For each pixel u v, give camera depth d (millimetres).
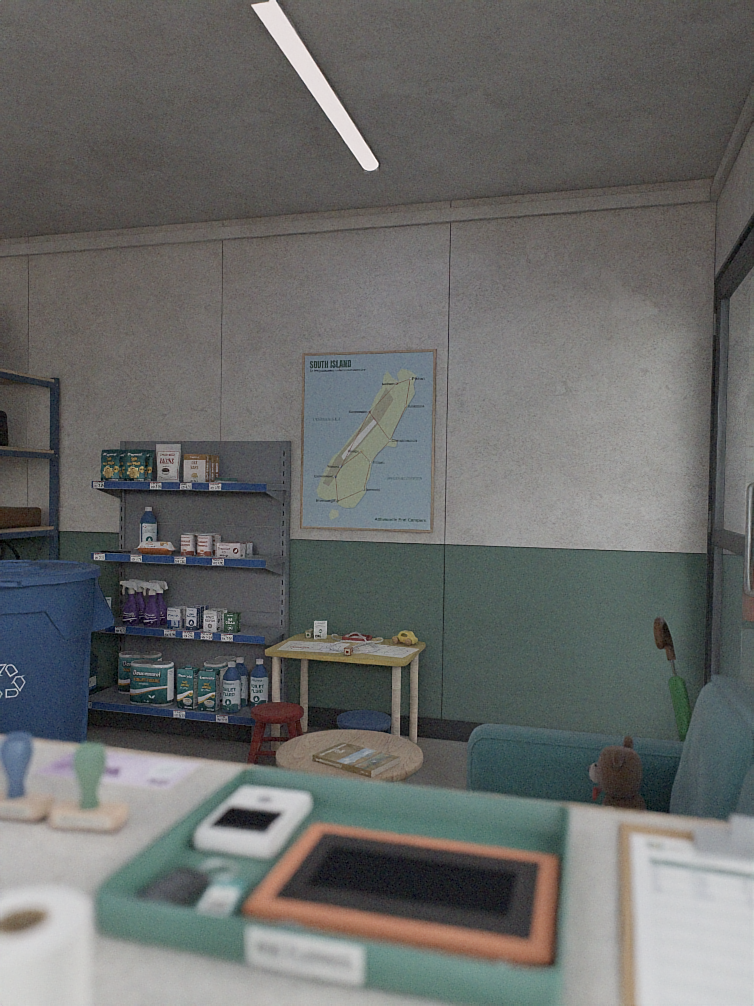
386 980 443
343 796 699
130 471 3835
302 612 3904
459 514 3680
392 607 3778
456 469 3680
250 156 3206
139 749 3512
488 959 457
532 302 3570
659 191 3385
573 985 456
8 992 337
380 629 3796
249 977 459
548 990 420
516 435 3601
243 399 3969
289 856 569
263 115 2850
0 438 4083
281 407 3914
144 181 3487
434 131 2956
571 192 3514
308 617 3896
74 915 372
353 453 3805
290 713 3166
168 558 3757
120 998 438
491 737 1946
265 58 2471
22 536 3991
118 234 4146
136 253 4119
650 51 2397
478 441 3649
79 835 641
